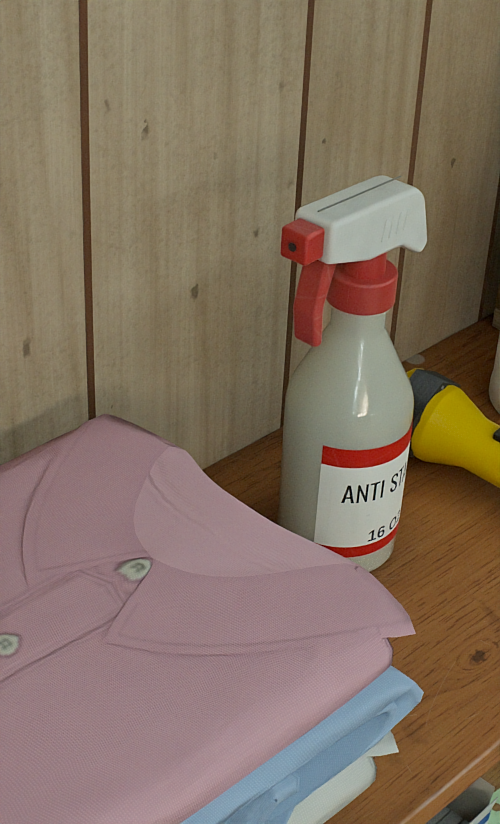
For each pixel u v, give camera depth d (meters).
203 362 0.775
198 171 0.700
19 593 0.569
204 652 0.544
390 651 0.559
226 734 0.510
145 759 0.496
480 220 0.920
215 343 0.775
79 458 0.648
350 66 0.749
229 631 0.555
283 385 0.845
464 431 0.796
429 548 0.766
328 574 0.587
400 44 0.771
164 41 0.642
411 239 0.668
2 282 0.638
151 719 0.513
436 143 0.842
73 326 0.686
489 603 0.729
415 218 0.662
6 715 0.511
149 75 0.645
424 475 0.822
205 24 0.656
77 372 0.704
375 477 0.702
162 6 0.630
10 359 0.665
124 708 0.517
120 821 0.474
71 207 0.648
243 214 0.741
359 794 0.590
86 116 0.630
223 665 0.540
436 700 0.669
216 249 0.738
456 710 0.663
